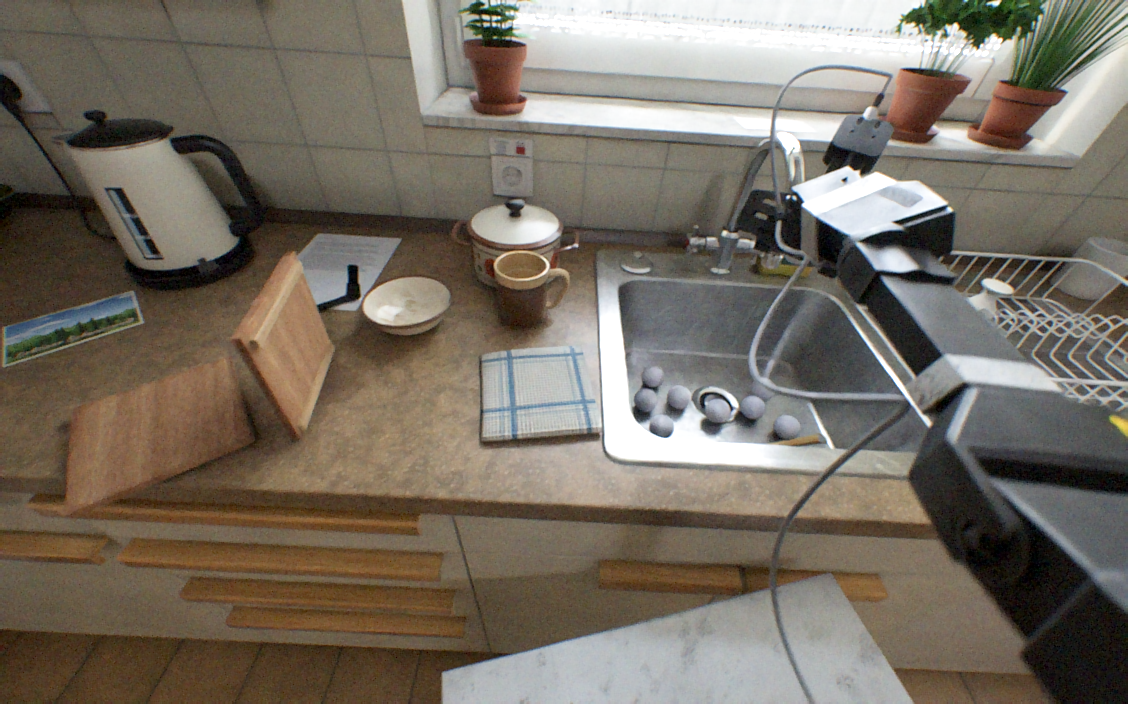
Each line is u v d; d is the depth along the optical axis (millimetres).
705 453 517
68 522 573
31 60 715
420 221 878
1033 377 191
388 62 703
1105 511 136
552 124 753
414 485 468
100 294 679
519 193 836
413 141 786
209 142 647
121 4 660
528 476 484
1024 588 132
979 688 1086
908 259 258
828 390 774
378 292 662
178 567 593
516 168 814
